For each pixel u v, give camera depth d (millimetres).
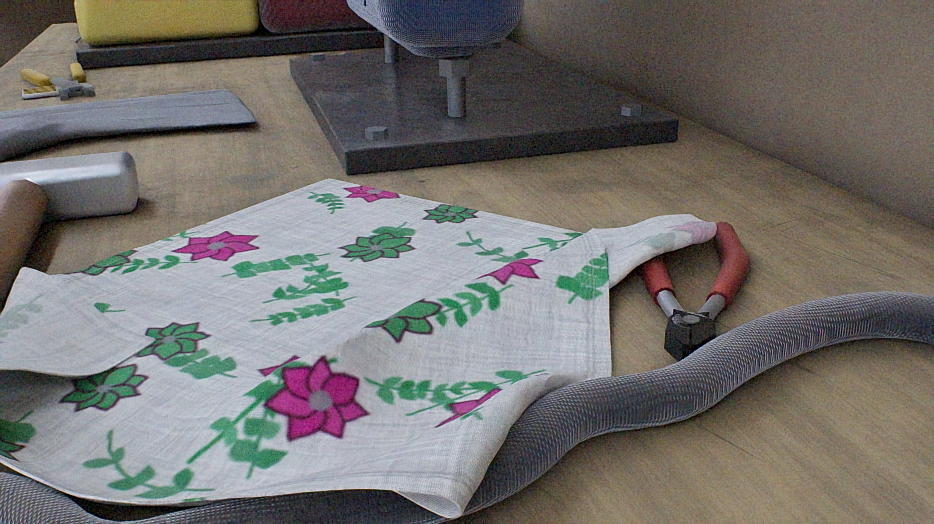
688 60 820
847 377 378
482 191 627
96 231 570
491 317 421
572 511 301
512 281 442
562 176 656
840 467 320
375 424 351
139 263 510
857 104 607
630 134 722
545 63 979
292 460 329
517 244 528
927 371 381
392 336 395
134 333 427
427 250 522
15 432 349
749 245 521
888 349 400
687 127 782
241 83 1018
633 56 927
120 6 1127
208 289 477
